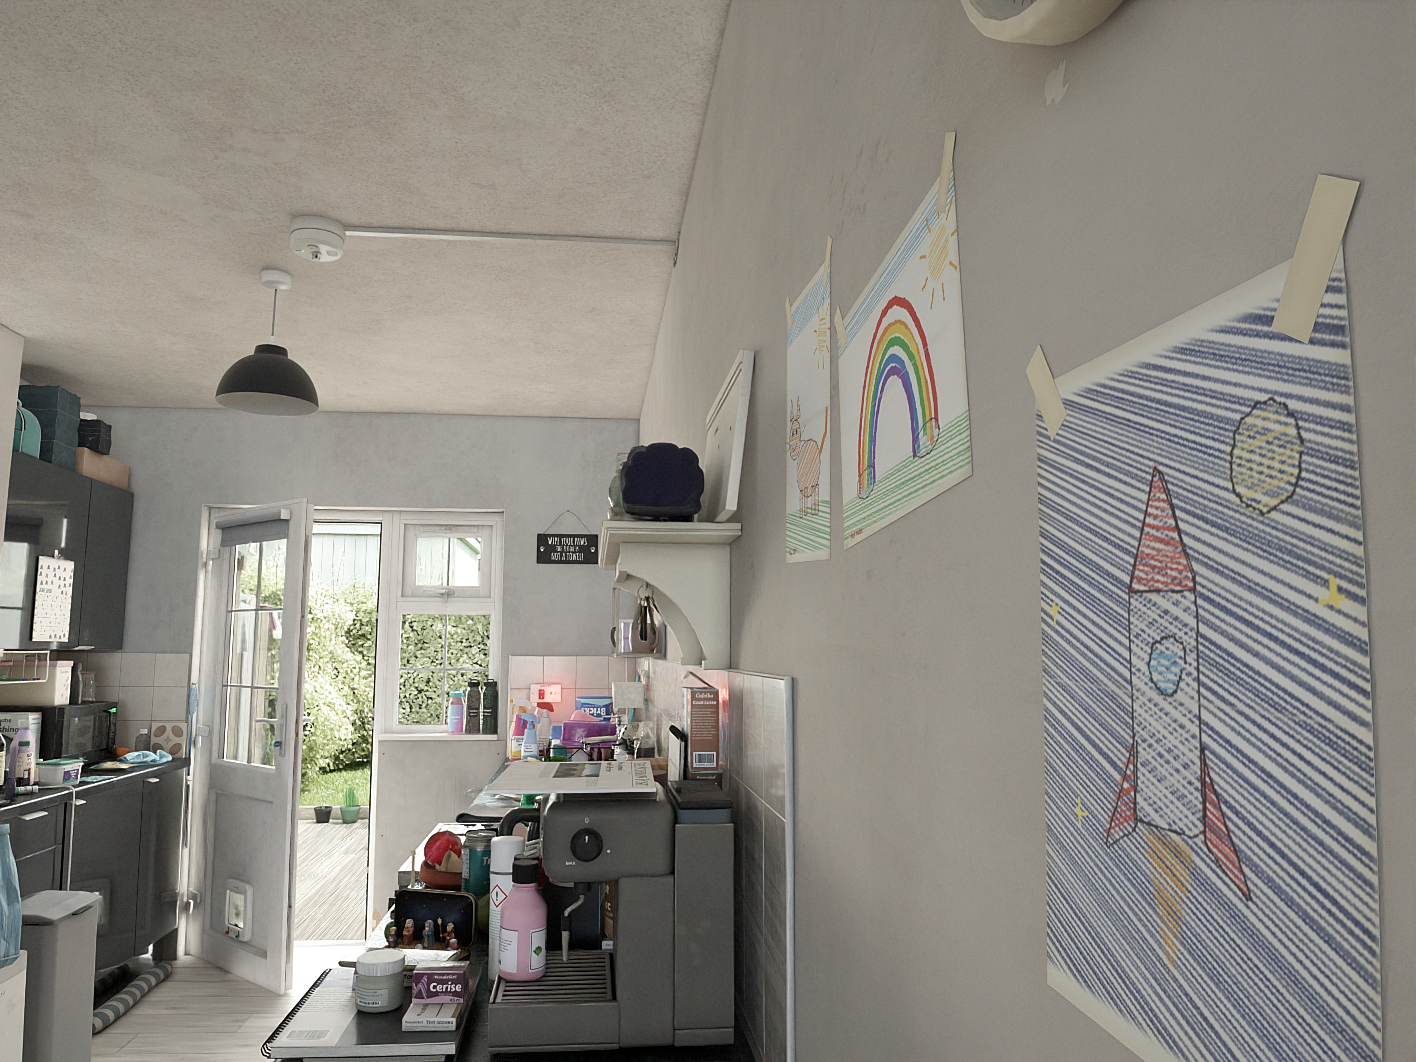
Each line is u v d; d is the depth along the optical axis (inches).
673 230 104.01
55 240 105.04
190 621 175.43
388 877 173.14
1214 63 13.72
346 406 179.76
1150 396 15.33
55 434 150.53
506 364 153.31
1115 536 16.32
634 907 47.86
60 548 151.39
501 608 182.12
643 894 48.00
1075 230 17.87
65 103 78.10
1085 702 17.21
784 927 41.70
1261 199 12.73
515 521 184.58
